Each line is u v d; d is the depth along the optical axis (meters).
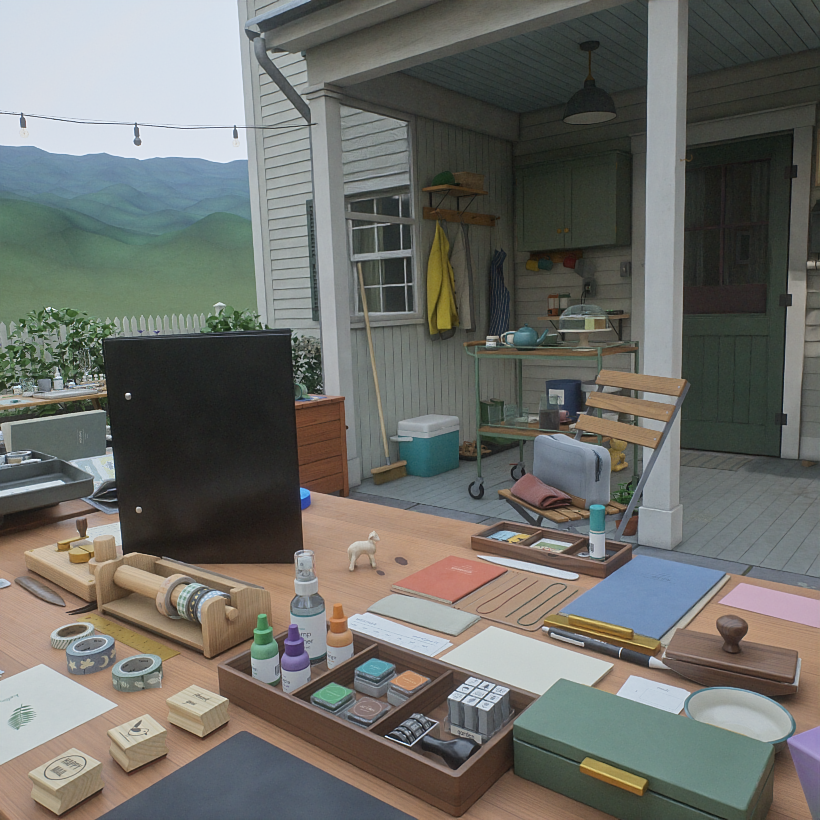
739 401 4.818
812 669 0.673
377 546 1.059
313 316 7.241
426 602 0.847
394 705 0.628
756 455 4.815
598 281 5.348
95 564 0.907
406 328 4.774
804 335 4.545
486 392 5.578
